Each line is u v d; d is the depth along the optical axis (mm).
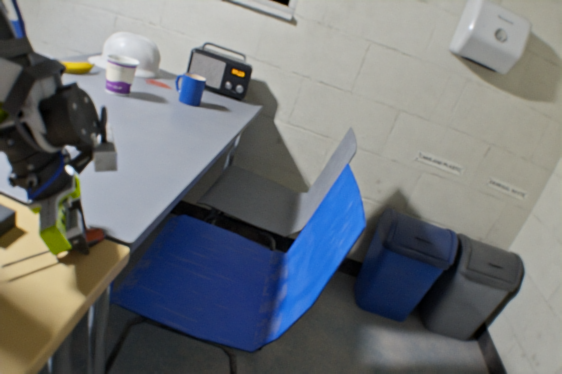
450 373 1510
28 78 327
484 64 1405
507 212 1727
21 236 467
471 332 1711
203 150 939
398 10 1467
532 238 1636
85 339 1137
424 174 1709
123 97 1116
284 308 888
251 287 979
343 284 1872
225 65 1473
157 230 1786
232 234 1137
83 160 425
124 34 1377
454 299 1639
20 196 539
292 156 1753
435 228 1626
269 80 1634
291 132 1710
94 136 396
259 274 1036
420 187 1735
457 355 1633
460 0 1416
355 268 1944
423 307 1830
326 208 990
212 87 1510
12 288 388
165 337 1260
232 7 1539
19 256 435
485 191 1703
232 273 997
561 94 1488
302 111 1667
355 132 1674
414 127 1635
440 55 1510
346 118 1656
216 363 1232
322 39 1545
